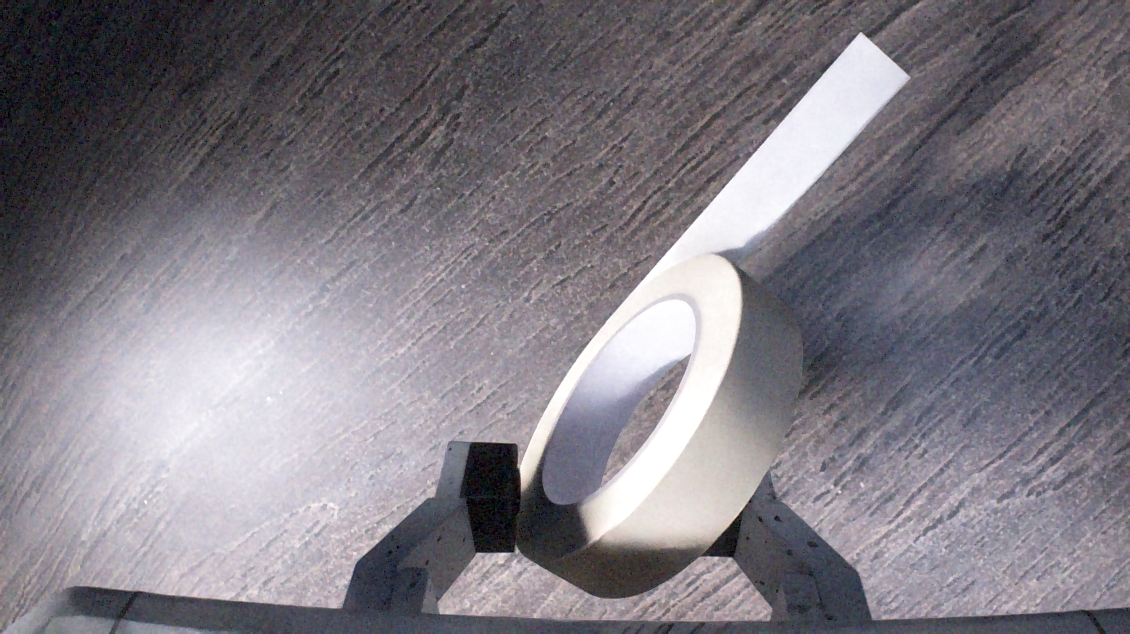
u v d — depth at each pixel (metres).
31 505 0.294
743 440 0.120
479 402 0.247
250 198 0.254
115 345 0.274
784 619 0.115
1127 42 0.194
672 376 0.234
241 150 0.252
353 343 0.253
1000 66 0.203
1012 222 0.208
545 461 0.167
